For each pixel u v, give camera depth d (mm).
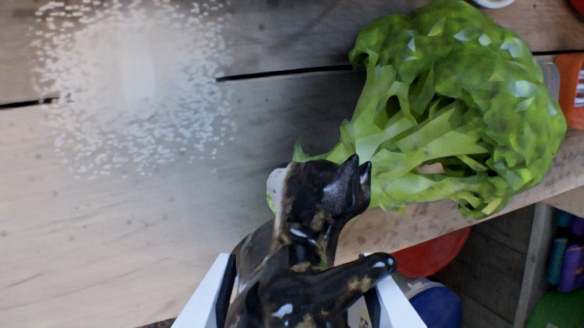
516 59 210
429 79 234
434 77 204
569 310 896
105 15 233
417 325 103
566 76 388
